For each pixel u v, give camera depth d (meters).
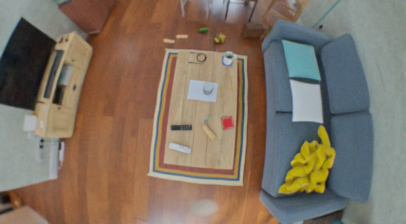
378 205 0.396
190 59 1.127
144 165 1.349
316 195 0.813
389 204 0.313
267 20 1.717
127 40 1.676
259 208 1.223
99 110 1.481
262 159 1.339
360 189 0.517
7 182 0.562
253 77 1.528
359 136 0.630
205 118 1.026
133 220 1.208
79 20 1.371
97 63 1.620
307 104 0.907
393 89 0.449
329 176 0.900
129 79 1.551
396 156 0.376
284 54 1.114
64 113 1.246
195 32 1.667
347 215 0.633
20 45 0.662
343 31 0.893
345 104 0.790
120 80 1.552
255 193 1.264
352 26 0.766
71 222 1.148
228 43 1.625
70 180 1.290
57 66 1.077
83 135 1.418
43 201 1.185
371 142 0.538
